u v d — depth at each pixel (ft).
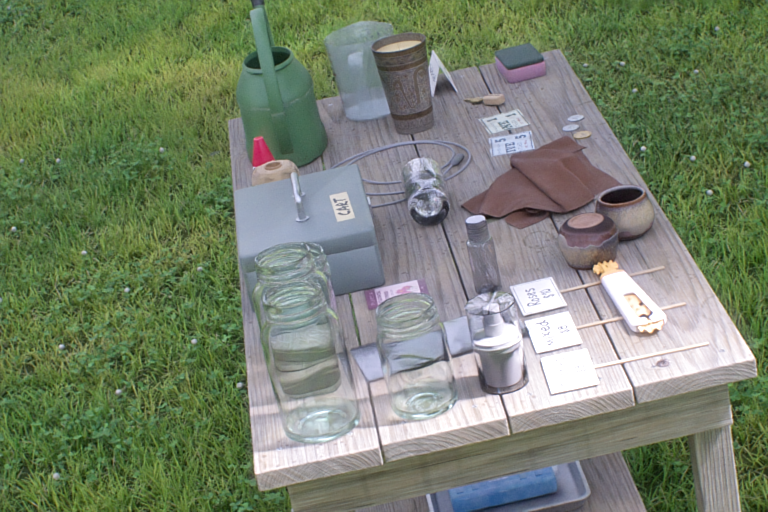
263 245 8.335
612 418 7.278
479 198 9.014
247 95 9.864
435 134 9.977
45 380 14.114
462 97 10.417
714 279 13.199
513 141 9.656
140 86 20.354
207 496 11.972
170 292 15.188
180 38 21.445
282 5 21.664
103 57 21.307
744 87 16.652
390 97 9.991
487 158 9.524
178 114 18.705
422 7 20.942
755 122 15.596
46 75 21.205
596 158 9.245
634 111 16.725
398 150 9.870
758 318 12.549
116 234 16.393
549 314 7.818
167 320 14.669
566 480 9.728
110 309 15.009
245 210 8.753
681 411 7.294
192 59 20.872
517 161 9.179
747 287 13.161
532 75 10.463
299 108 9.838
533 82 10.416
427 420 7.211
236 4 22.152
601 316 7.711
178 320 14.419
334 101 10.776
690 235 14.143
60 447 12.807
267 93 9.634
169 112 18.943
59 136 19.031
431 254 8.596
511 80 10.457
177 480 12.220
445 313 8.019
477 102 10.298
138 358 13.997
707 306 7.600
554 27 19.193
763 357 12.168
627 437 7.315
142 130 18.965
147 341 14.325
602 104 16.865
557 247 8.398
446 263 8.476
